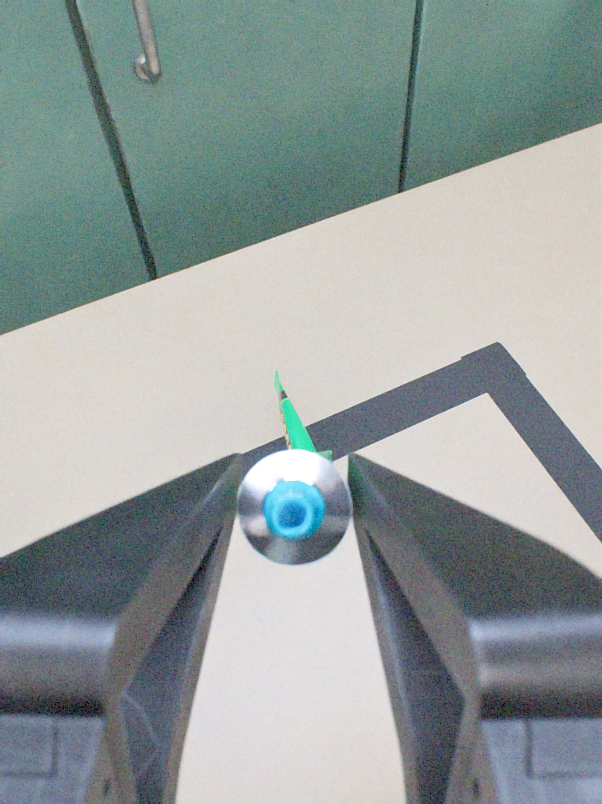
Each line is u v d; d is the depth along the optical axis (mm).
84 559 84
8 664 68
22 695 68
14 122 543
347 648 432
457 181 686
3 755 64
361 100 677
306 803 384
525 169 694
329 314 592
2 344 586
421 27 644
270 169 693
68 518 490
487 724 68
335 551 469
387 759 395
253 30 572
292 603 450
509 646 69
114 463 515
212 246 738
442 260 624
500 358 557
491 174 691
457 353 562
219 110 616
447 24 652
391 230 649
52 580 78
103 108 589
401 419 528
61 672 68
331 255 633
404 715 101
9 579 78
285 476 127
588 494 486
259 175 693
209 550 123
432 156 781
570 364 552
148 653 108
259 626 442
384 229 650
